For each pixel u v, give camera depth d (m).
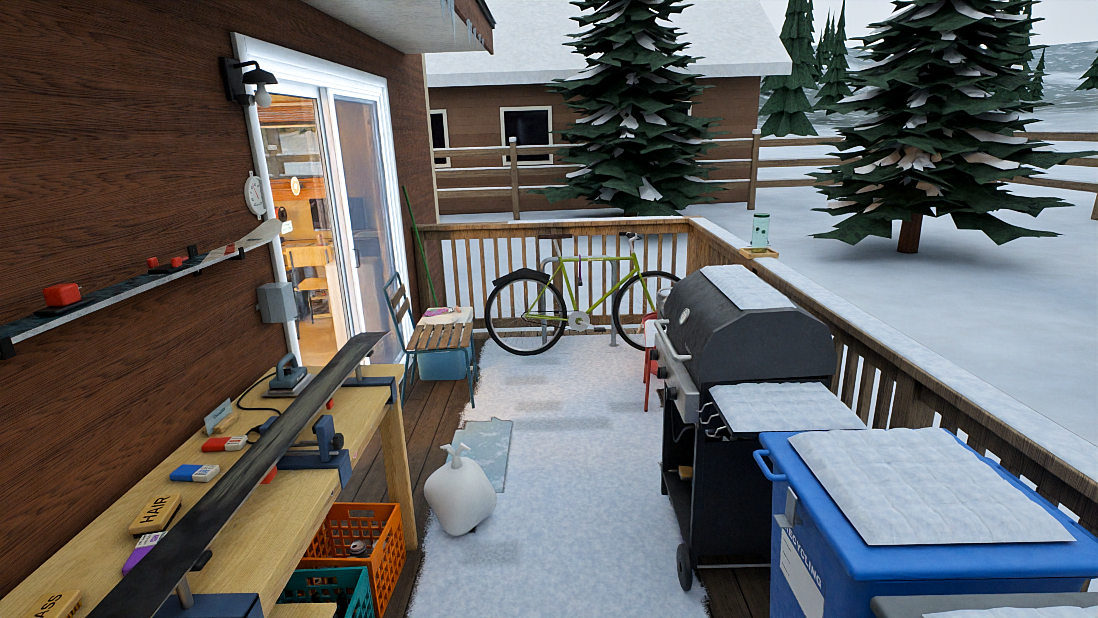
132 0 1.622
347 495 2.868
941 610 0.955
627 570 2.314
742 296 1.966
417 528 2.613
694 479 2.088
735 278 2.194
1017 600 0.969
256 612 1.124
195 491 1.487
